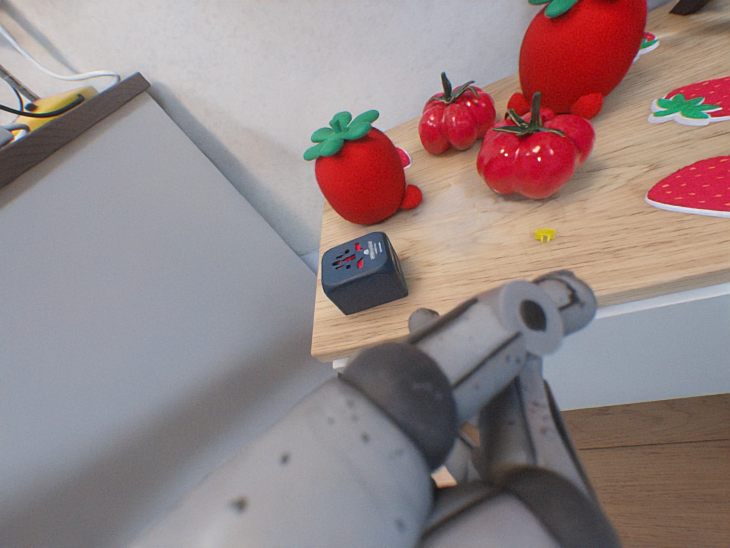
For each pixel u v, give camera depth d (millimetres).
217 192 510
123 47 408
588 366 288
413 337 56
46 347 244
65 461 235
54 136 288
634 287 184
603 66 253
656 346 251
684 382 344
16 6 372
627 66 261
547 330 57
